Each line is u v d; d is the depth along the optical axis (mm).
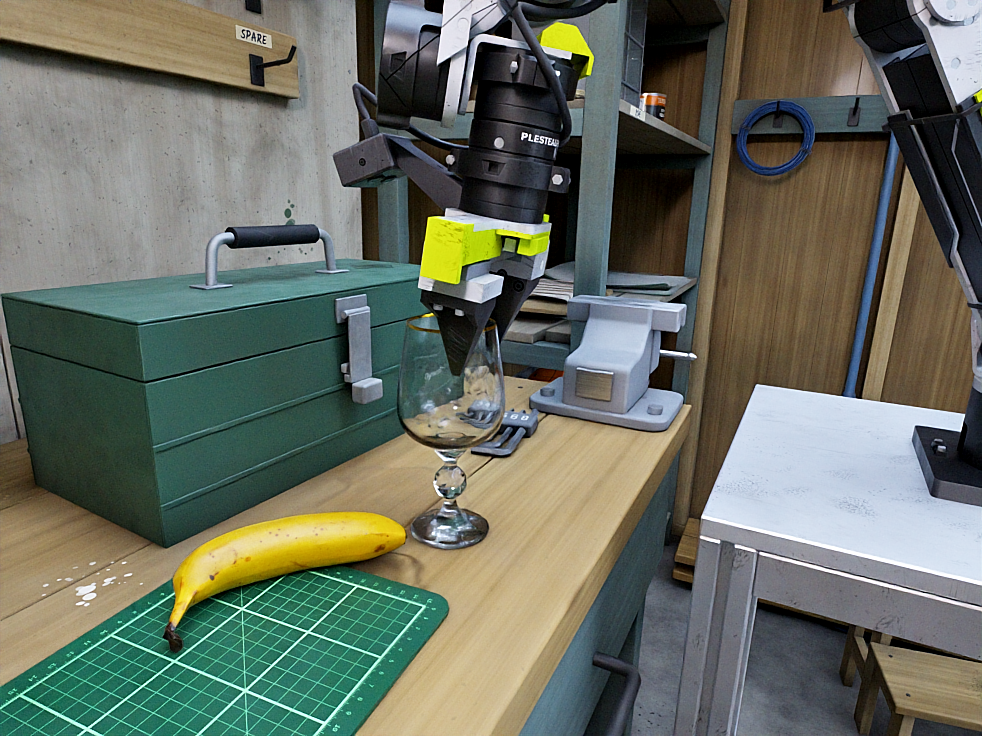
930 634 399
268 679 331
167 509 449
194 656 346
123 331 421
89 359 452
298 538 407
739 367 1989
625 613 630
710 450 2091
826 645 1662
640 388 766
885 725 1410
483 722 312
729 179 1875
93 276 694
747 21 1747
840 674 1552
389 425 659
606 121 927
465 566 443
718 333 1994
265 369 507
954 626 391
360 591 406
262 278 623
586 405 738
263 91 842
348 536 416
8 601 393
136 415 435
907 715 1155
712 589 459
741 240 1902
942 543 420
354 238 1082
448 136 1047
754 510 460
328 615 382
